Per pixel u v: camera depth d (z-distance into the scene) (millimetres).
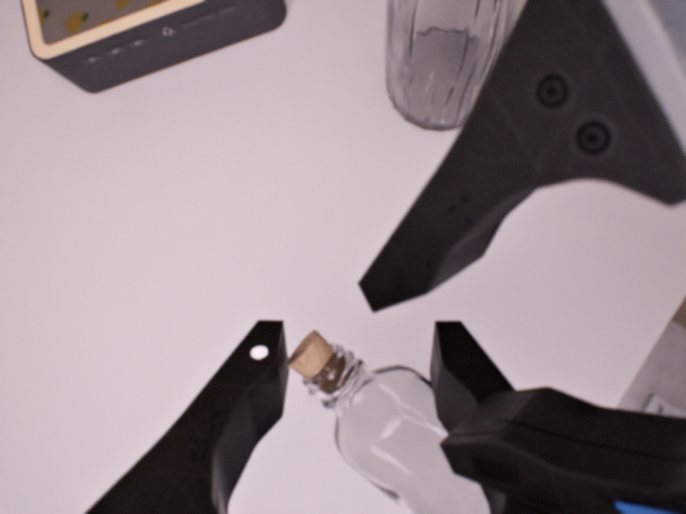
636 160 77
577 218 370
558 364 360
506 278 371
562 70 80
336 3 410
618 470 102
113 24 362
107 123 423
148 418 391
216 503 127
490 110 91
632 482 97
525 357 363
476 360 156
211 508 120
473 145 96
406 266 118
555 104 83
